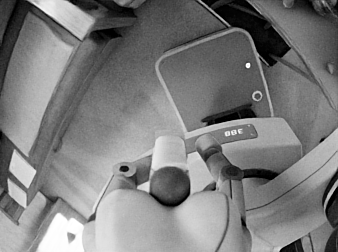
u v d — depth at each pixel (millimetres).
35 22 671
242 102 939
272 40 987
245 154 255
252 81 885
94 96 1291
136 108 1299
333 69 366
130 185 162
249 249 101
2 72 811
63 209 1823
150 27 1052
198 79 915
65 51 712
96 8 795
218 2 825
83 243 104
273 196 213
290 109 1172
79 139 1474
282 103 1163
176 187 99
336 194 164
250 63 847
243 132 278
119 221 85
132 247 77
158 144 137
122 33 1082
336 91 411
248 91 910
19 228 1455
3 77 825
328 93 419
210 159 195
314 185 174
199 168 273
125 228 83
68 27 532
